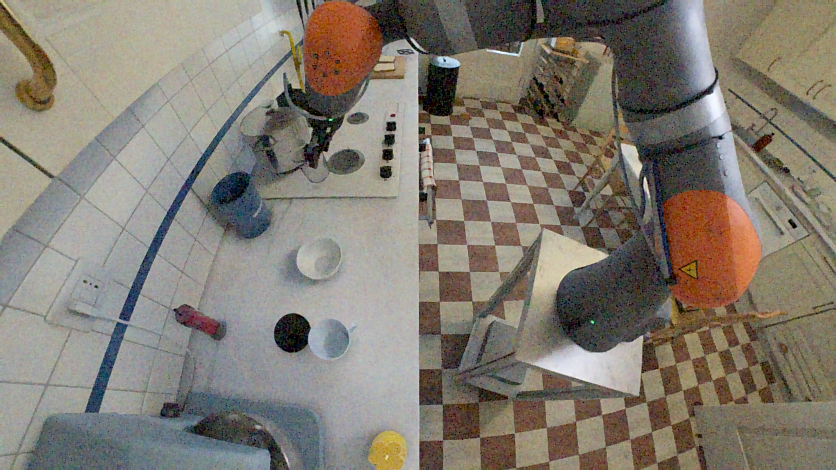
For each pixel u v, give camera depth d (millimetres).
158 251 446
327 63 330
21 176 80
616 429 1156
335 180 816
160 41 160
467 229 1861
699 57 169
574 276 602
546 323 591
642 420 1168
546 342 566
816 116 1099
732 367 1294
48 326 213
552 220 1950
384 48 1496
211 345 533
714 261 226
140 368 368
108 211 318
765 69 1292
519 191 2085
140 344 378
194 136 530
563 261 683
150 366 394
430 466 1093
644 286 408
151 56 155
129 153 350
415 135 963
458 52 318
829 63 860
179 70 431
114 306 328
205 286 612
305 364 539
